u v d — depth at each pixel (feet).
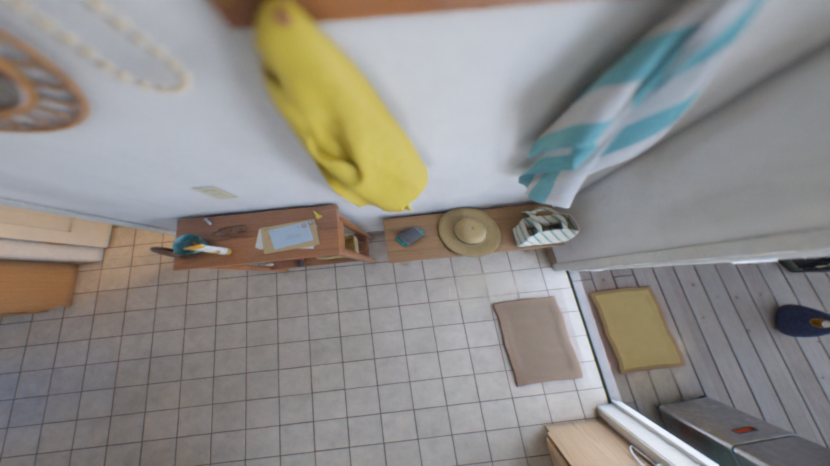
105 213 3.292
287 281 5.954
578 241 4.879
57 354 5.554
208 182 2.745
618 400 5.277
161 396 5.330
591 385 5.353
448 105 1.925
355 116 1.534
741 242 2.325
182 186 2.774
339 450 5.064
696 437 4.418
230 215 3.704
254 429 5.165
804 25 1.546
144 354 5.547
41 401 5.314
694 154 2.615
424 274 5.989
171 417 5.227
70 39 1.103
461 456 5.030
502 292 5.868
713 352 5.513
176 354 5.548
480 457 5.025
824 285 5.882
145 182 2.603
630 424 4.538
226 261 3.524
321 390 5.348
